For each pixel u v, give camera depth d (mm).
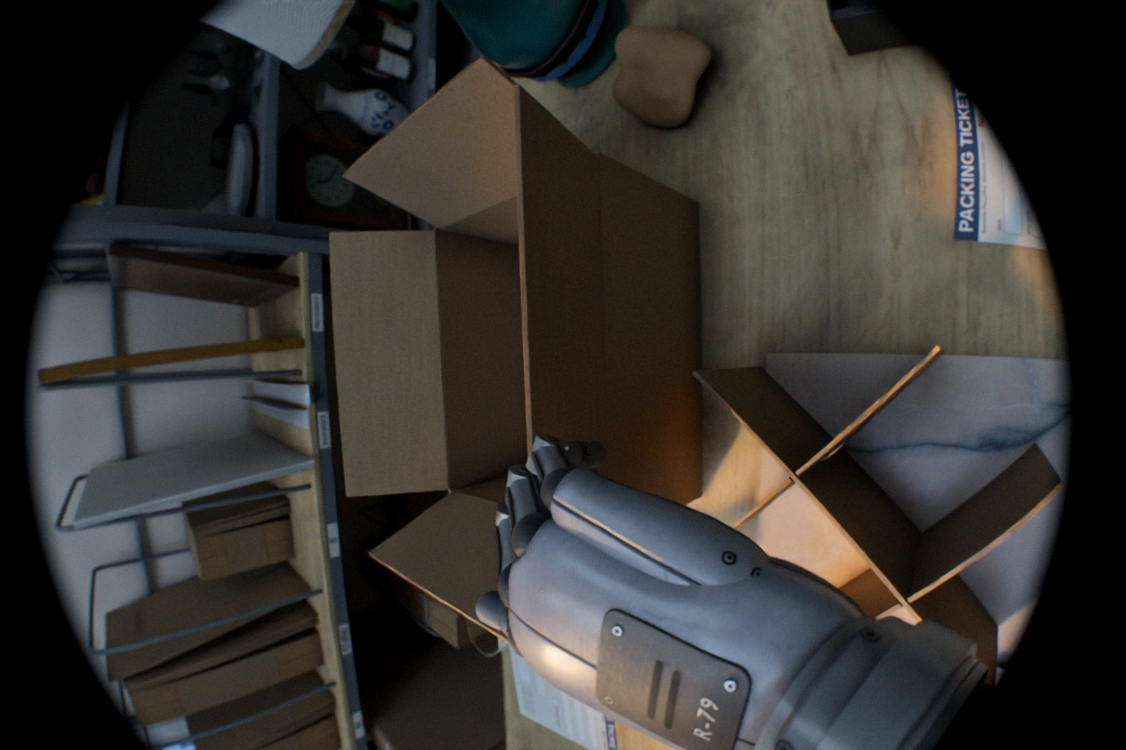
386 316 502
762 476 433
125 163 1170
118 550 1253
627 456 381
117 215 855
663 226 407
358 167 405
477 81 284
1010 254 279
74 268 1110
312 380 1079
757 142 405
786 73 376
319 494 1110
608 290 353
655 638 111
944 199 307
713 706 102
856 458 373
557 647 133
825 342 385
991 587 301
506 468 593
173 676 955
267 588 1251
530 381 255
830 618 97
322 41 310
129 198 1200
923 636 81
